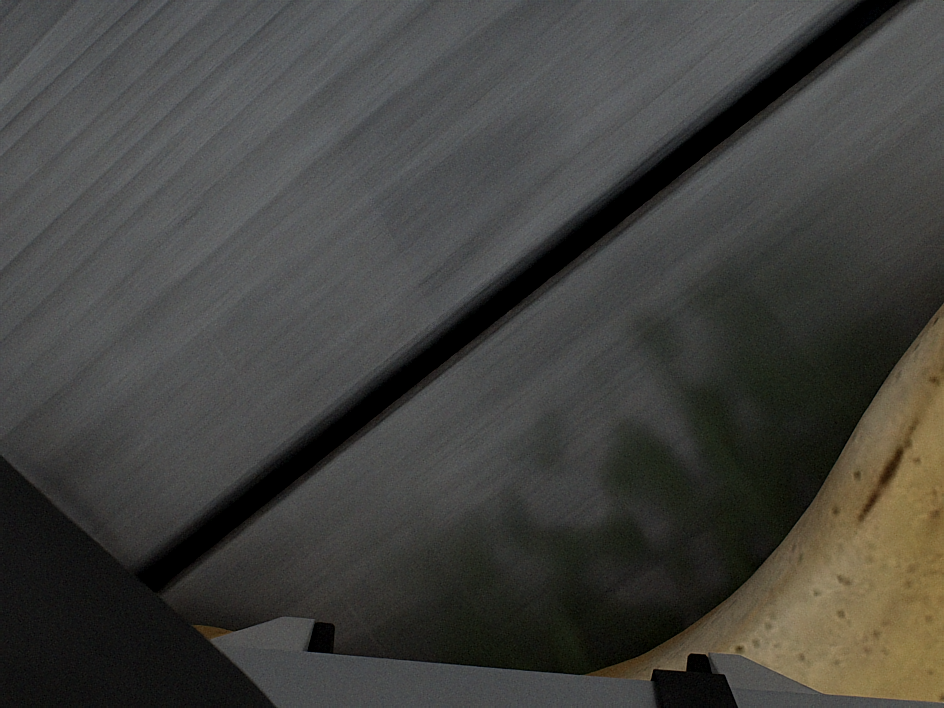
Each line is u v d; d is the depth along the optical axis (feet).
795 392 0.982
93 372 1.125
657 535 1.027
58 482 1.147
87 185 1.103
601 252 1.009
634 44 0.982
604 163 0.999
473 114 1.018
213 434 1.105
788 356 0.985
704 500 1.014
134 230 1.098
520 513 1.051
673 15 0.973
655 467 1.015
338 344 1.068
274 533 1.104
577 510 1.039
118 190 1.097
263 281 1.077
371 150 1.041
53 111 1.102
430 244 1.039
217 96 1.065
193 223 1.085
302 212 1.061
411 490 1.070
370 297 1.057
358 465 1.078
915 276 0.956
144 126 1.084
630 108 0.989
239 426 1.099
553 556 1.049
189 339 1.099
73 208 1.109
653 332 1.007
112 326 1.115
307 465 2.983
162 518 1.127
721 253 0.987
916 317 0.960
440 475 1.062
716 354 0.998
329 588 1.099
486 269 1.031
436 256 1.039
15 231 1.125
